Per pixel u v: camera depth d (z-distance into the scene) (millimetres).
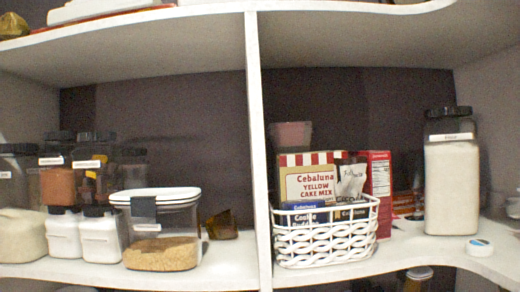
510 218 526
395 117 803
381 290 726
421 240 513
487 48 582
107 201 519
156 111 793
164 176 789
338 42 603
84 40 474
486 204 674
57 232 498
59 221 519
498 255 370
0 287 486
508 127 593
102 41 495
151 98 794
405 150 801
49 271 431
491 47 573
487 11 395
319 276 439
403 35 546
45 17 795
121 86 793
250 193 791
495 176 645
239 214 789
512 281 301
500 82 607
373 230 466
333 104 801
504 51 582
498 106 623
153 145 791
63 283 705
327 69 803
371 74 805
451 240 477
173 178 789
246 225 784
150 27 469
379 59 730
